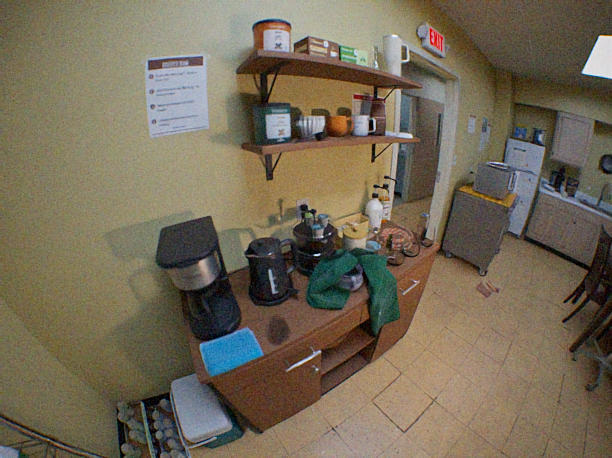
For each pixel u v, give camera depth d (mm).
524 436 539
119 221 595
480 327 1432
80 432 348
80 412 426
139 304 722
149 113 545
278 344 610
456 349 1301
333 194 1140
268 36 527
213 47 572
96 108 426
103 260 586
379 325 935
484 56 1781
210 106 658
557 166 2150
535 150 2060
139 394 814
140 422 650
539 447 431
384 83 906
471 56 1574
